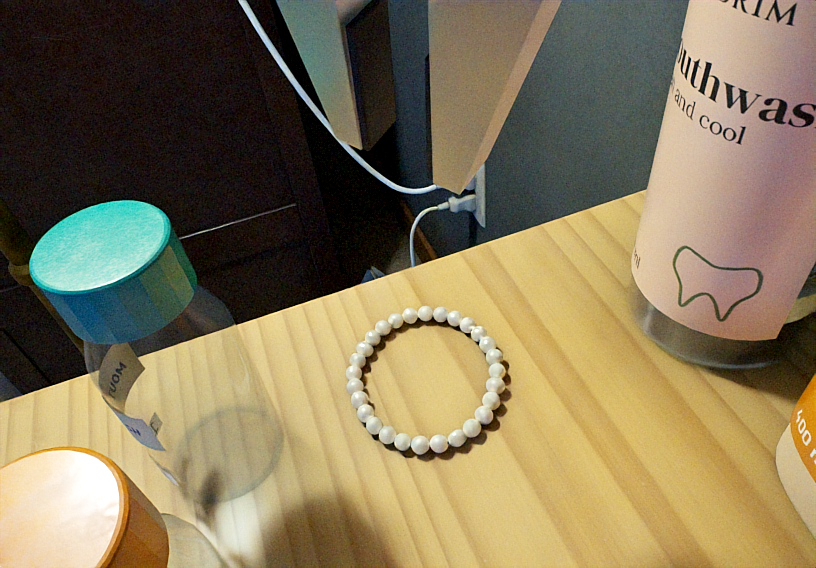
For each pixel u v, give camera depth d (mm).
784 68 162
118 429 257
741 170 185
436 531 217
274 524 225
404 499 226
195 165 899
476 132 121
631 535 211
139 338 169
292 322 287
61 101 784
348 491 230
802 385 242
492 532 215
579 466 228
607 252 297
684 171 202
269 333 284
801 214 188
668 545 208
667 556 205
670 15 431
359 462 237
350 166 1646
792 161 177
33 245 529
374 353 270
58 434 259
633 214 313
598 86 538
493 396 242
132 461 247
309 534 221
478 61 107
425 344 271
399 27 1022
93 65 769
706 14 173
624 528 212
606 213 315
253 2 777
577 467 228
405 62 1052
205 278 1038
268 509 228
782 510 212
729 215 197
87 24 738
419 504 224
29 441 258
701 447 229
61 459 124
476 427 235
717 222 201
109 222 171
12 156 808
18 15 710
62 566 110
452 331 274
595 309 275
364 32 124
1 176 820
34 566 110
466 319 269
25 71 749
